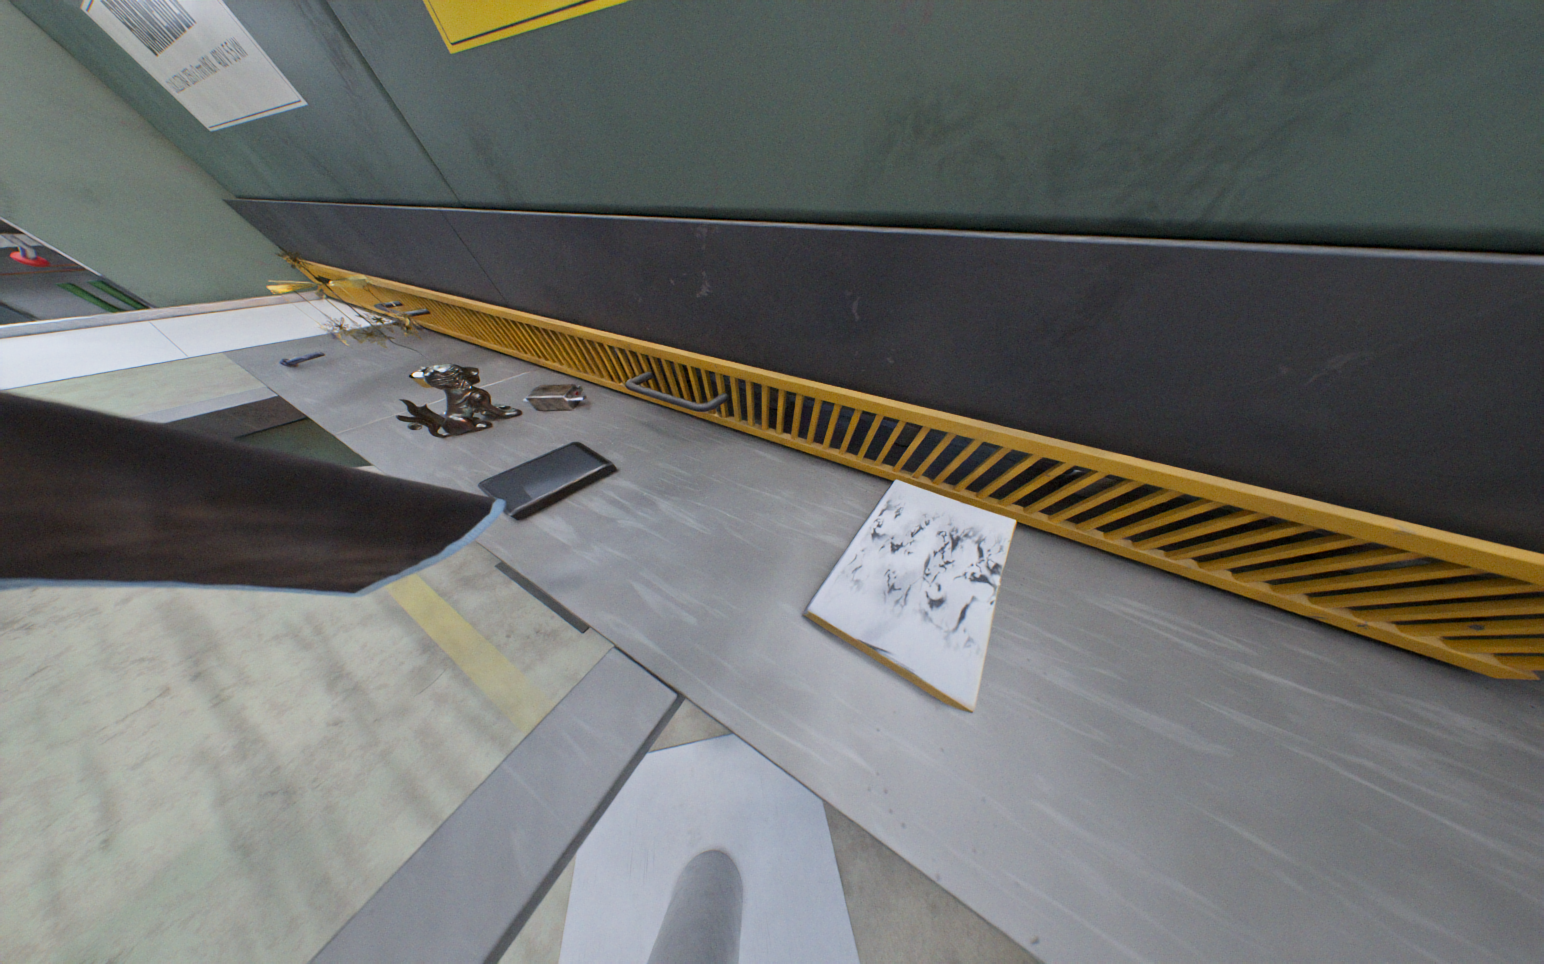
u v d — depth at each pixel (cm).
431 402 43.1
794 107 16.8
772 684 18.4
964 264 16.8
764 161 19.2
